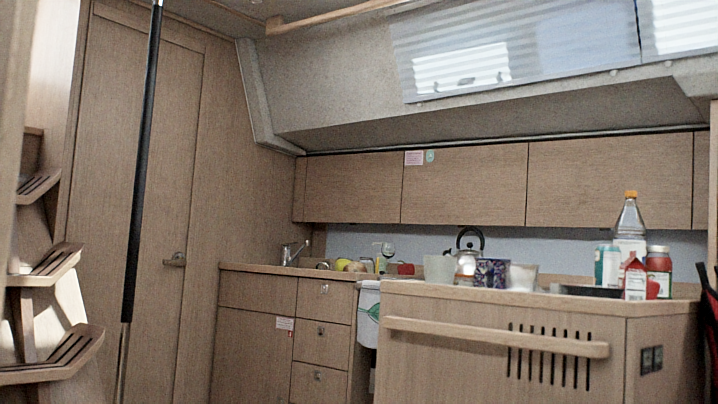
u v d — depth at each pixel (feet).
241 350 9.367
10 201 3.124
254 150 10.413
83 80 8.121
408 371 5.191
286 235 10.980
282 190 10.908
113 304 8.469
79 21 8.110
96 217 8.286
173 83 9.210
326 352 8.378
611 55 6.770
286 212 10.981
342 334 8.249
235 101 10.104
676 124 7.511
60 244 7.707
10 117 3.125
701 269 5.465
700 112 6.978
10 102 3.126
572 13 6.881
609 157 7.853
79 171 8.109
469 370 4.860
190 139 9.438
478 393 4.794
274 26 8.947
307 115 9.827
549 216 8.237
